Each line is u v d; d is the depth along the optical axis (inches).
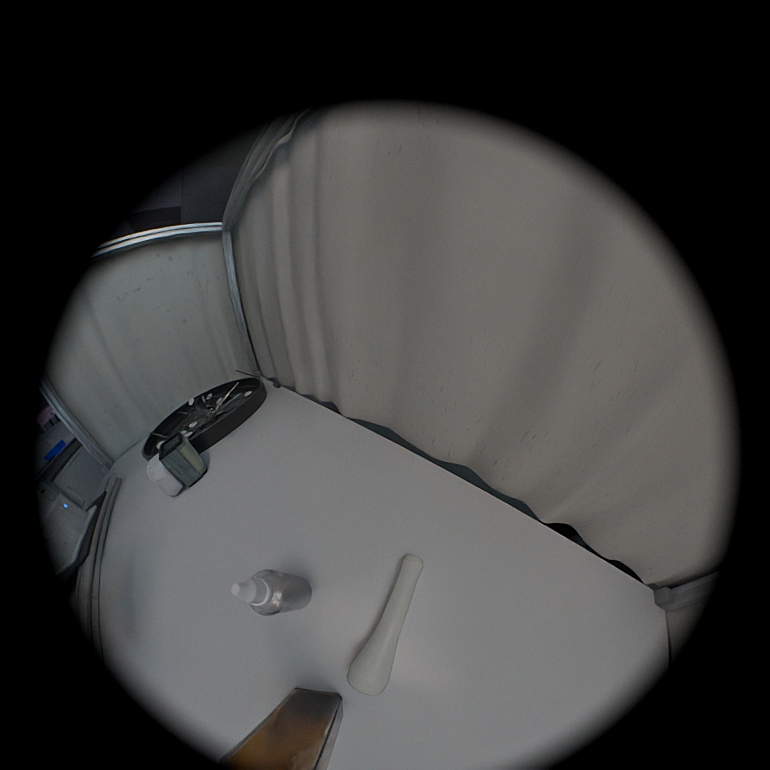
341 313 7.07
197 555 3.95
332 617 3.75
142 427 8.68
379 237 3.86
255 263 7.36
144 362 6.44
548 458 5.21
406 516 6.74
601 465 3.38
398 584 4.26
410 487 7.84
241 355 18.09
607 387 2.51
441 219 2.34
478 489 7.85
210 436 8.63
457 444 8.18
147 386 7.98
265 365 18.56
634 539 2.51
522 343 4.09
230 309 12.85
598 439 3.36
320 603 4.03
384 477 8.21
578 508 5.00
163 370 9.17
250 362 18.84
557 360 3.34
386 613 3.56
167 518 4.48
